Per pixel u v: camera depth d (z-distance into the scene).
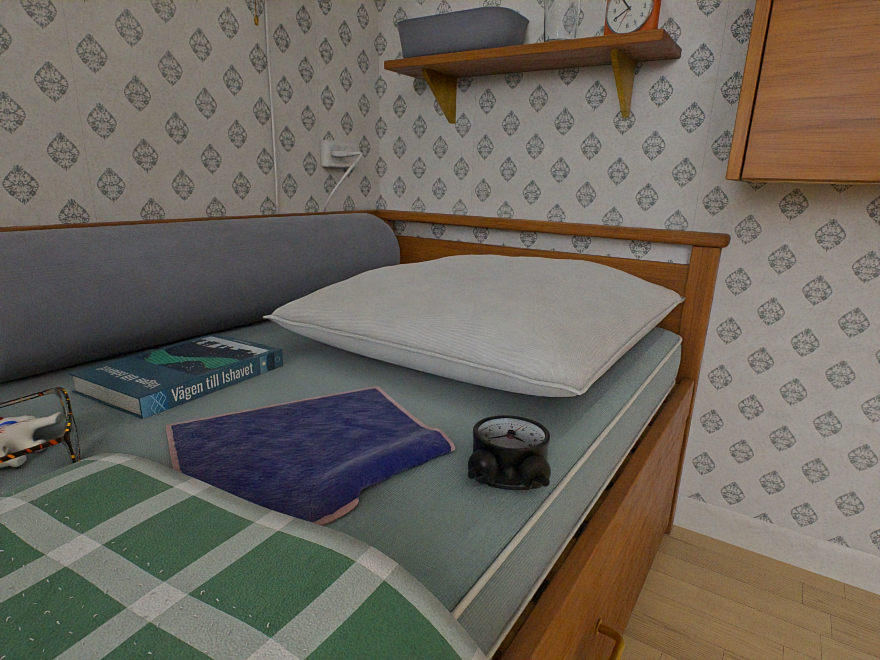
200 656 0.253
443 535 0.420
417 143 1.379
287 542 0.331
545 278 0.817
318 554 0.318
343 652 0.257
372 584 0.298
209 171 1.052
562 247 1.229
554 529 0.515
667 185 1.079
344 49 1.285
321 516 0.432
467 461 0.531
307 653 0.254
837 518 1.046
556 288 0.772
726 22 0.964
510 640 0.470
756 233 1.013
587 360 0.601
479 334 0.637
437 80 1.213
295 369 0.767
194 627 0.270
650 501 0.870
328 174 1.314
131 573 0.311
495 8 1.036
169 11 0.936
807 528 1.080
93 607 0.288
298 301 0.805
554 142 1.184
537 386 0.592
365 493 0.472
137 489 0.388
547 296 0.731
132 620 0.278
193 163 1.022
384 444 0.552
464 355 0.642
